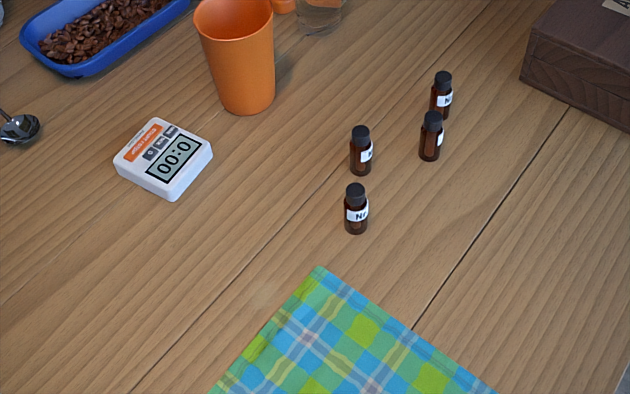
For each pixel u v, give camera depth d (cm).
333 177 59.6
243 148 62.5
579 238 53.9
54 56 70.3
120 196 59.8
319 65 69.4
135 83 69.4
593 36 59.3
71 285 54.1
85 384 48.6
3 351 50.7
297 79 68.2
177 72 70.1
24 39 70.2
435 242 54.5
